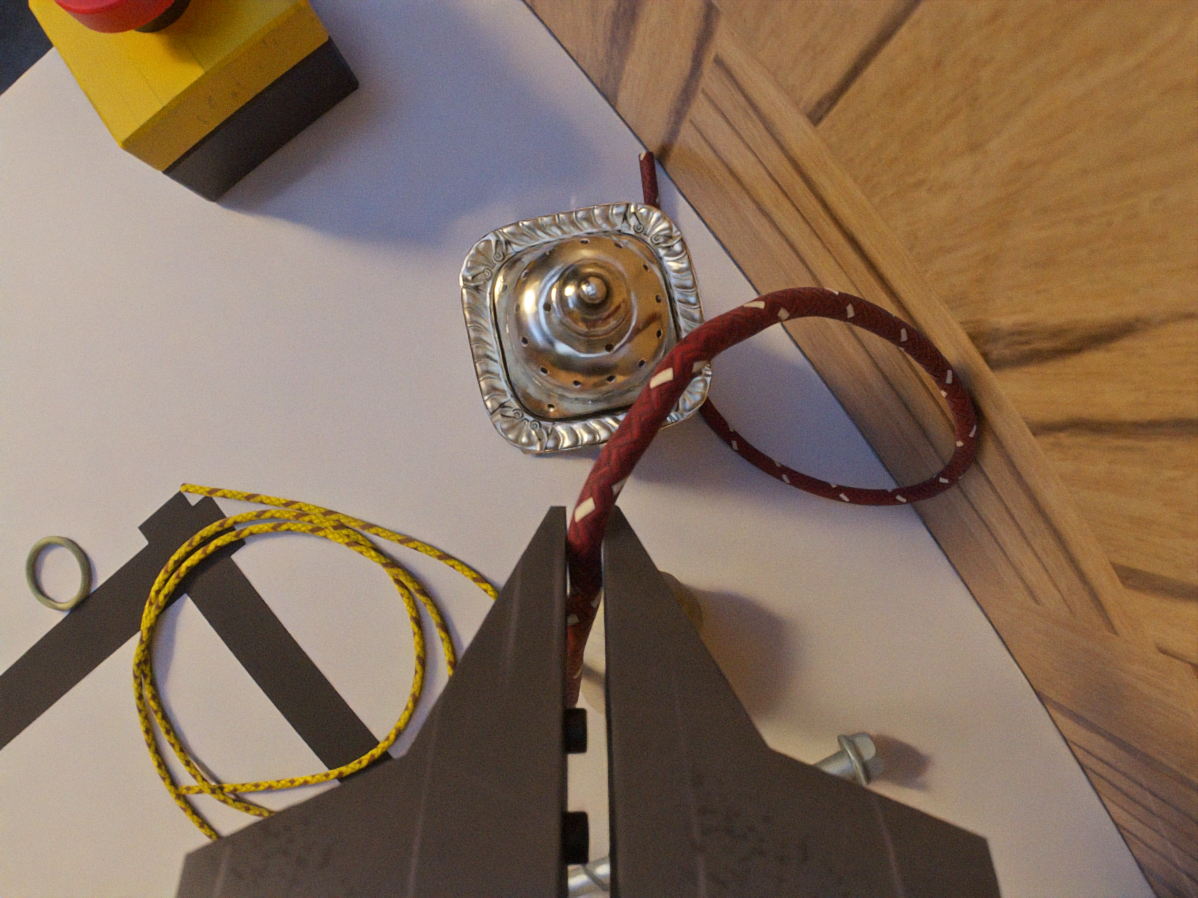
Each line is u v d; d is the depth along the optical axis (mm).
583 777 230
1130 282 89
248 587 223
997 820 238
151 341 220
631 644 81
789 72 129
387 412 224
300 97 203
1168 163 71
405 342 224
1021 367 127
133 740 223
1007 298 117
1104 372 106
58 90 216
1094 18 67
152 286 220
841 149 132
